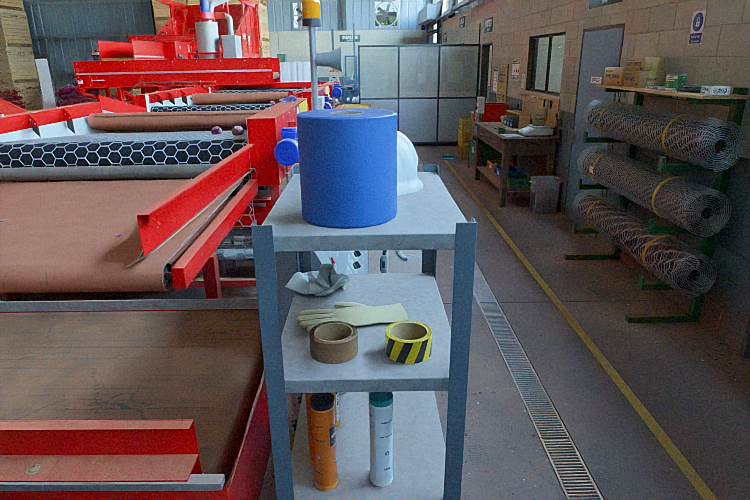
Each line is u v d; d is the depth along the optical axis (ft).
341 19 66.491
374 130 3.060
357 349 3.732
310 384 3.458
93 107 16.413
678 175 13.243
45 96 80.868
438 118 37.627
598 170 14.822
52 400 5.009
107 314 6.735
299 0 65.701
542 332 12.097
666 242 12.201
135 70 30.046
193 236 8.911
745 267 10.862
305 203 3.312
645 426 8.943
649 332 12.016
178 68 30.032
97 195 10.031
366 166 3.105
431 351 3.713
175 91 23.543
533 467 8.091
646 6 14.554
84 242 7.558
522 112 24.953
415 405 4.994
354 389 3.473
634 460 8.187
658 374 10.412
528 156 25.729
